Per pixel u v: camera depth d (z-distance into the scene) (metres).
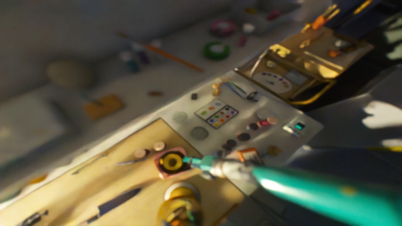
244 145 0.633
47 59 0.269
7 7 0.188
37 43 0.239
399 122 0.648
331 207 0.188
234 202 0.531
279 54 0.938
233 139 0.646
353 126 0.821
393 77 0.702
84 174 0.577
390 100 0.638
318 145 1.150
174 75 0.321
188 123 0.683
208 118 0.696
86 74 0.267
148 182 0.563
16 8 0.193
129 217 0.510
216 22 0.381
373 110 0.690
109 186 0.557
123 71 0.327
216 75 0.325
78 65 0.258
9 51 0.227
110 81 0.313
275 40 0.379
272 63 0.913
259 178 0.275
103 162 0.599
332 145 1.041
